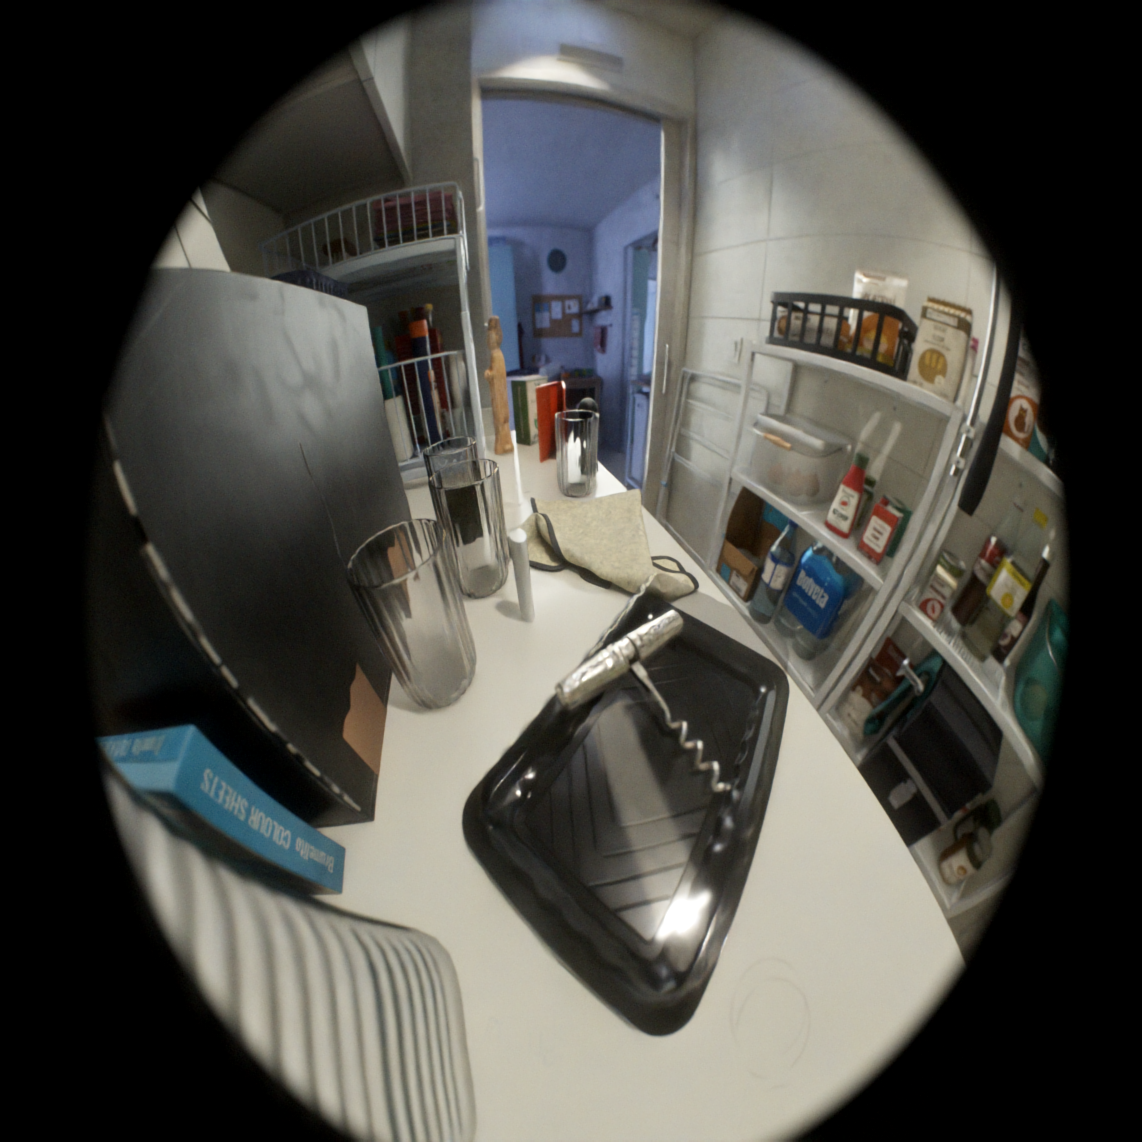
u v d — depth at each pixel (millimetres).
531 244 2986
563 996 91
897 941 70
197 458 56
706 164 748
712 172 743
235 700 72
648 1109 53
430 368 426
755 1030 69
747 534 1049
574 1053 74
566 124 1137
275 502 103
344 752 131
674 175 842
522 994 91
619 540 325
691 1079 60
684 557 326
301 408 124
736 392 1040
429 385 474
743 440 1066
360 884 116
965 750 250
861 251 419
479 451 506
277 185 211
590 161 1564
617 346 3137
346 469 180
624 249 2471
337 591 155
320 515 143
